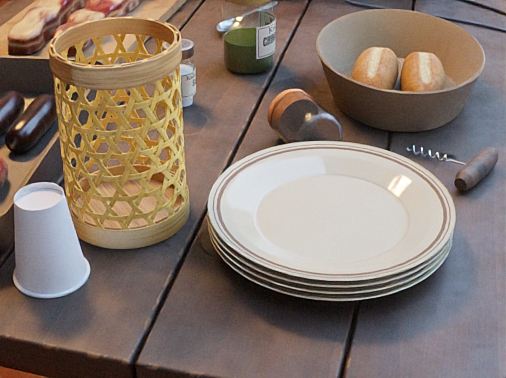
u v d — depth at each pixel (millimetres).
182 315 799
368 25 1265
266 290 831
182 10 1454
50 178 978
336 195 917
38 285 813
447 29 1234
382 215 886
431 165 1028
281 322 792
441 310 805
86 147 830
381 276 776
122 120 810
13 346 771
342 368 753
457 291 828
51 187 821
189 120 1119
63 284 818
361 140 1078
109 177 841
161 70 804
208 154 1047
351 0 1501
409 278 798
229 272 855
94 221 912
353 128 1104
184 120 1119
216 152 1051
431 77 1124
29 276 811
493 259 871
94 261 867
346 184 935
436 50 1249
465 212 944
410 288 833
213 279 845
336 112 1140
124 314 799
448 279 845
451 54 1226
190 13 1445
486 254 879
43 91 1178
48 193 815
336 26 1226
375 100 1059
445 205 876
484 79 1236
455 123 1119
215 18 1422
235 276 849
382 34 1273
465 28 1403
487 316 796
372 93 1051
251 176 928
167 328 784
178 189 896
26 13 1306
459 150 1059
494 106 1163
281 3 1483
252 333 779
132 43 1290
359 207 898
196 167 1021
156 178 981
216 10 1453
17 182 984
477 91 1201
